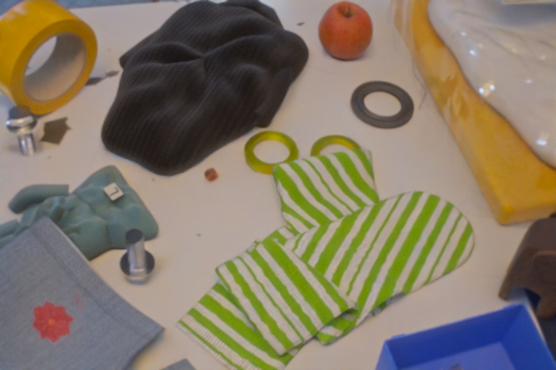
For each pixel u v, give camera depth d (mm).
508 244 742
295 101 847
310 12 950
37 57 864
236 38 850
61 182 751
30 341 635
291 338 647
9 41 731
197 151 764
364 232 732
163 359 639
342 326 658
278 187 764
